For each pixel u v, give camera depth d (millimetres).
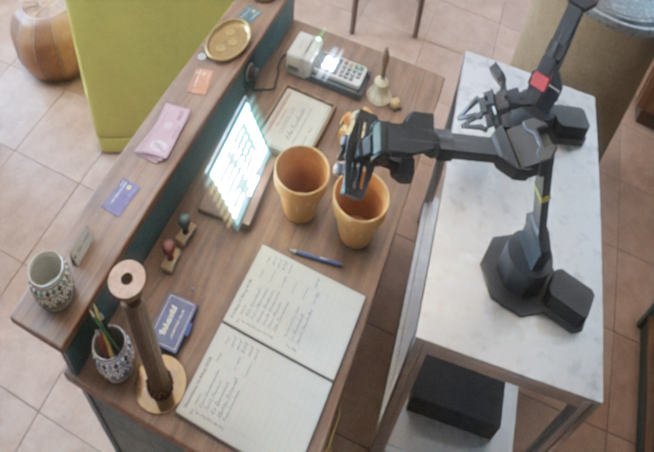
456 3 3439
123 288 918
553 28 2086
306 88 1744
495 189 1566
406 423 1845
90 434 1872
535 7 2186
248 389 1206
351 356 1283
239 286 1354
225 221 1443
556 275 1360
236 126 1408
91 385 1187
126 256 1265
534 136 1077
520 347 1308
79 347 1168
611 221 2601
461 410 1776
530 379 1272
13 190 2388
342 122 1678
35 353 2004
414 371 1407
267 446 1144
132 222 1258
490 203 1537
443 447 1810
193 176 1504
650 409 1983
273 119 1640
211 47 1598
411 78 1816
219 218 1443
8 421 1859
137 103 2361
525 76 1853
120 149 2530
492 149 1055
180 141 1399
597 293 1408
